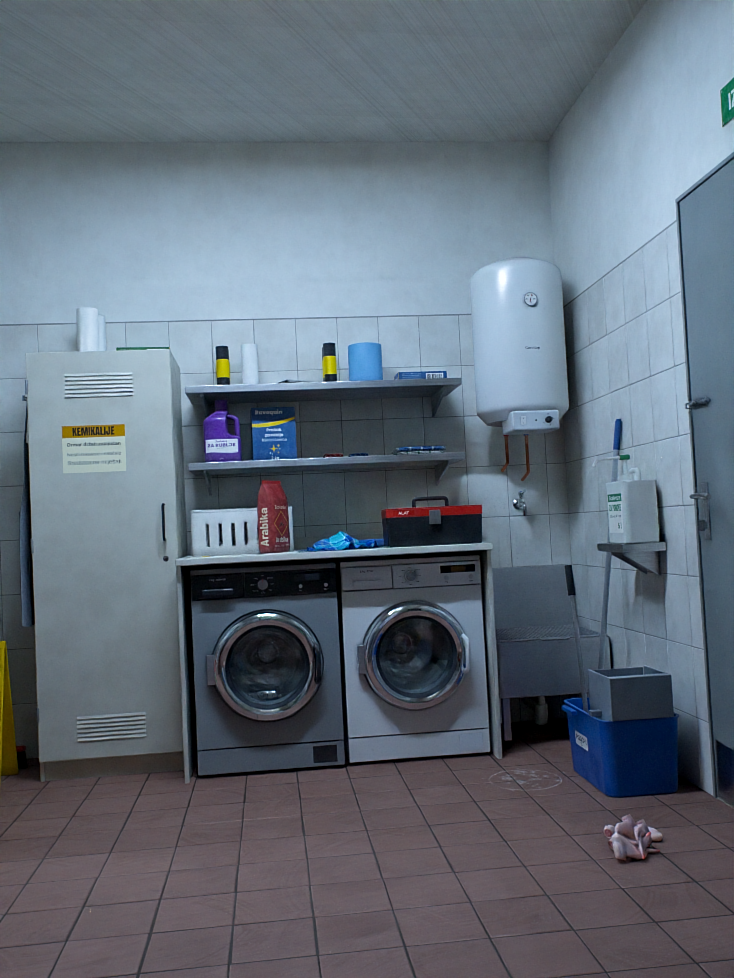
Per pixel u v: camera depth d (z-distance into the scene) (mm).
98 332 3982
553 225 4459
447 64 3701
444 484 4366
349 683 3703
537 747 3855
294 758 3648
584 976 1916
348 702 3699
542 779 3379
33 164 4228
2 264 4192
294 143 4363
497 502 4389
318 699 3666
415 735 3724
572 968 1952
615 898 2298
